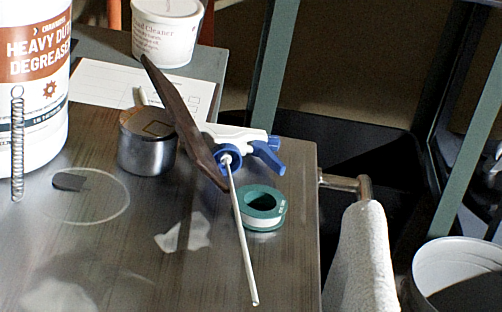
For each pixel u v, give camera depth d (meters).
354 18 2.230
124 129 0.758
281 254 0.712
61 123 0.754
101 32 1.333
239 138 0.813
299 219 0.760
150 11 1.215
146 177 0.774
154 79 0.768
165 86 0.786
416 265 1.614
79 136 0.814
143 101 1.145
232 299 0.652
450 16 1.870
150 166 0.767
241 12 2.235
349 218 0.797
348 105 2.390
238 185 0.790
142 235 0.700
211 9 2.012
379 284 0.698
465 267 1.692
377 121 2.417
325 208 1.784
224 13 2.239
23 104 0.651
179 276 0.664
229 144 0.789
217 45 2.297
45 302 0.614
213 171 0.728
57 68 0.707
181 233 0.712
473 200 2.048
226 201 0.764
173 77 1.238
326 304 0.819
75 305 0.616
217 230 0.724
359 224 0.778
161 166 0.773
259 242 0.720
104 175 0.765
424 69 2.310
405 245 2.195
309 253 0.720
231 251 0.703
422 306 1.489
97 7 2.154
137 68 1.242
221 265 0.685
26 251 0.657
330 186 0.850
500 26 2.223
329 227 1.818
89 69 1.212
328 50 2.290
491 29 2.230
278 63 1.512
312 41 2.276
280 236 0.733
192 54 1.324
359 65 2.312
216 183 0.733
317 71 2.330
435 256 1.657
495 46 2.259
